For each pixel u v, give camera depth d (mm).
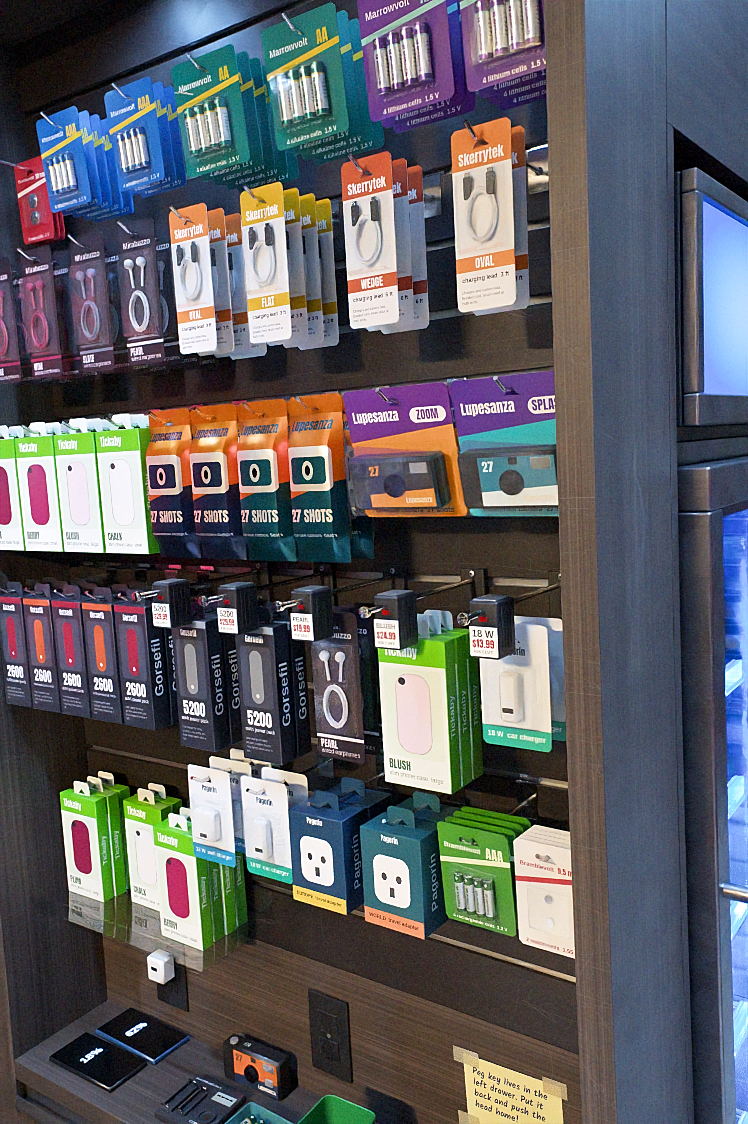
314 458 1011
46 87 1396
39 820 1479
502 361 1023
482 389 904
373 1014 1254
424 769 976
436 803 1067
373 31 922
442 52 887
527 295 892
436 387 932
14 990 1453
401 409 964
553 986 1087
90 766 1547
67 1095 1380
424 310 992
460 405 924
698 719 1000
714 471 971
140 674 1230
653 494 913
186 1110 1297
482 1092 1164
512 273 868
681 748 1001
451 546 1091
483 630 865
